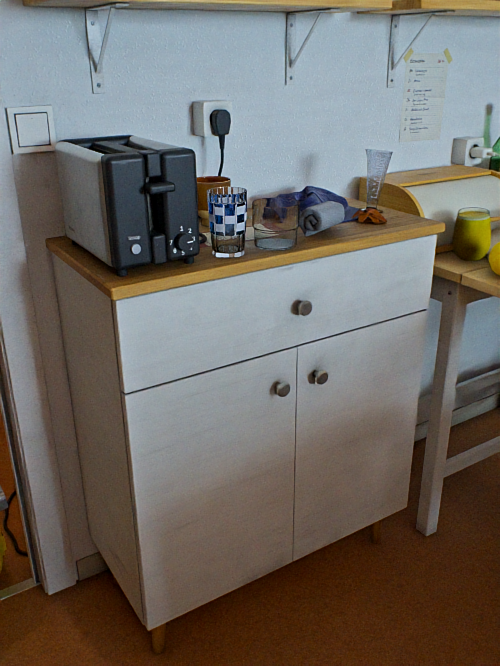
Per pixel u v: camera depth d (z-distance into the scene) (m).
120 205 0.973
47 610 1.490
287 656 1.369
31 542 1.520
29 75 1.145
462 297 1.441
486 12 1.476
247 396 1.205
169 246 1.041
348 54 1.486
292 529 1.401
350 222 1.331
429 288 1.376
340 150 1.565
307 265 1.176
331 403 1.333
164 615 1.281
